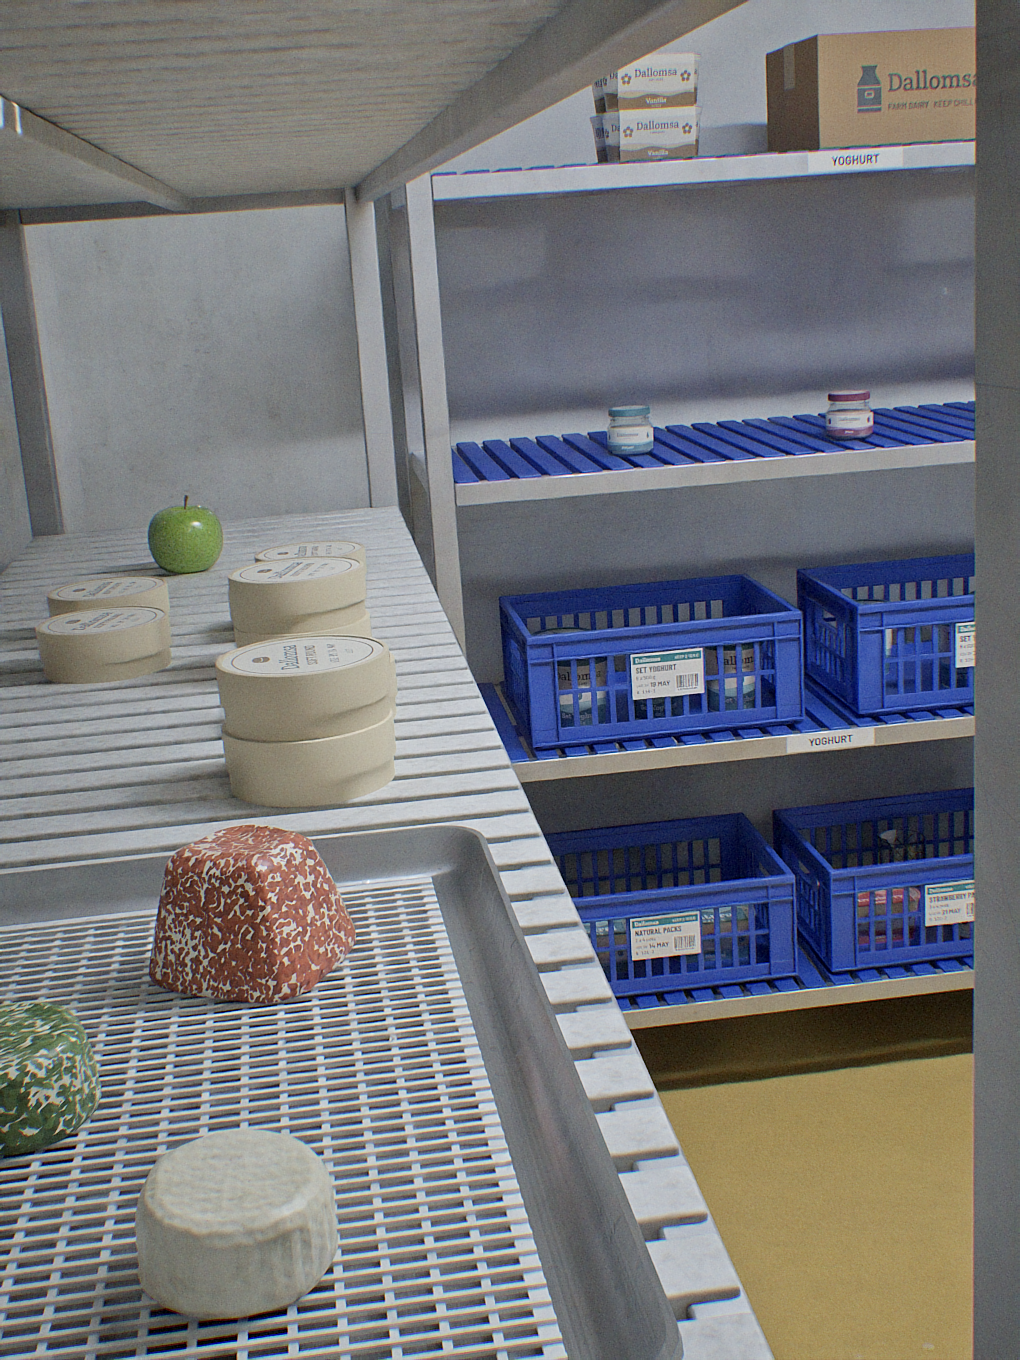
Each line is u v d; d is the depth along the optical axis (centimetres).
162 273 266.5
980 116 18.6
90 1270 55.6
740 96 271.2
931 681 261.6
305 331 271.4
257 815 100.7
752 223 276.3
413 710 119.7
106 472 272.8
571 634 239.8
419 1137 61.5
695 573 289.3
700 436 260.1
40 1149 62.4
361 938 79.0
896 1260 221.0
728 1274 53.3
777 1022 288.6
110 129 87.6
